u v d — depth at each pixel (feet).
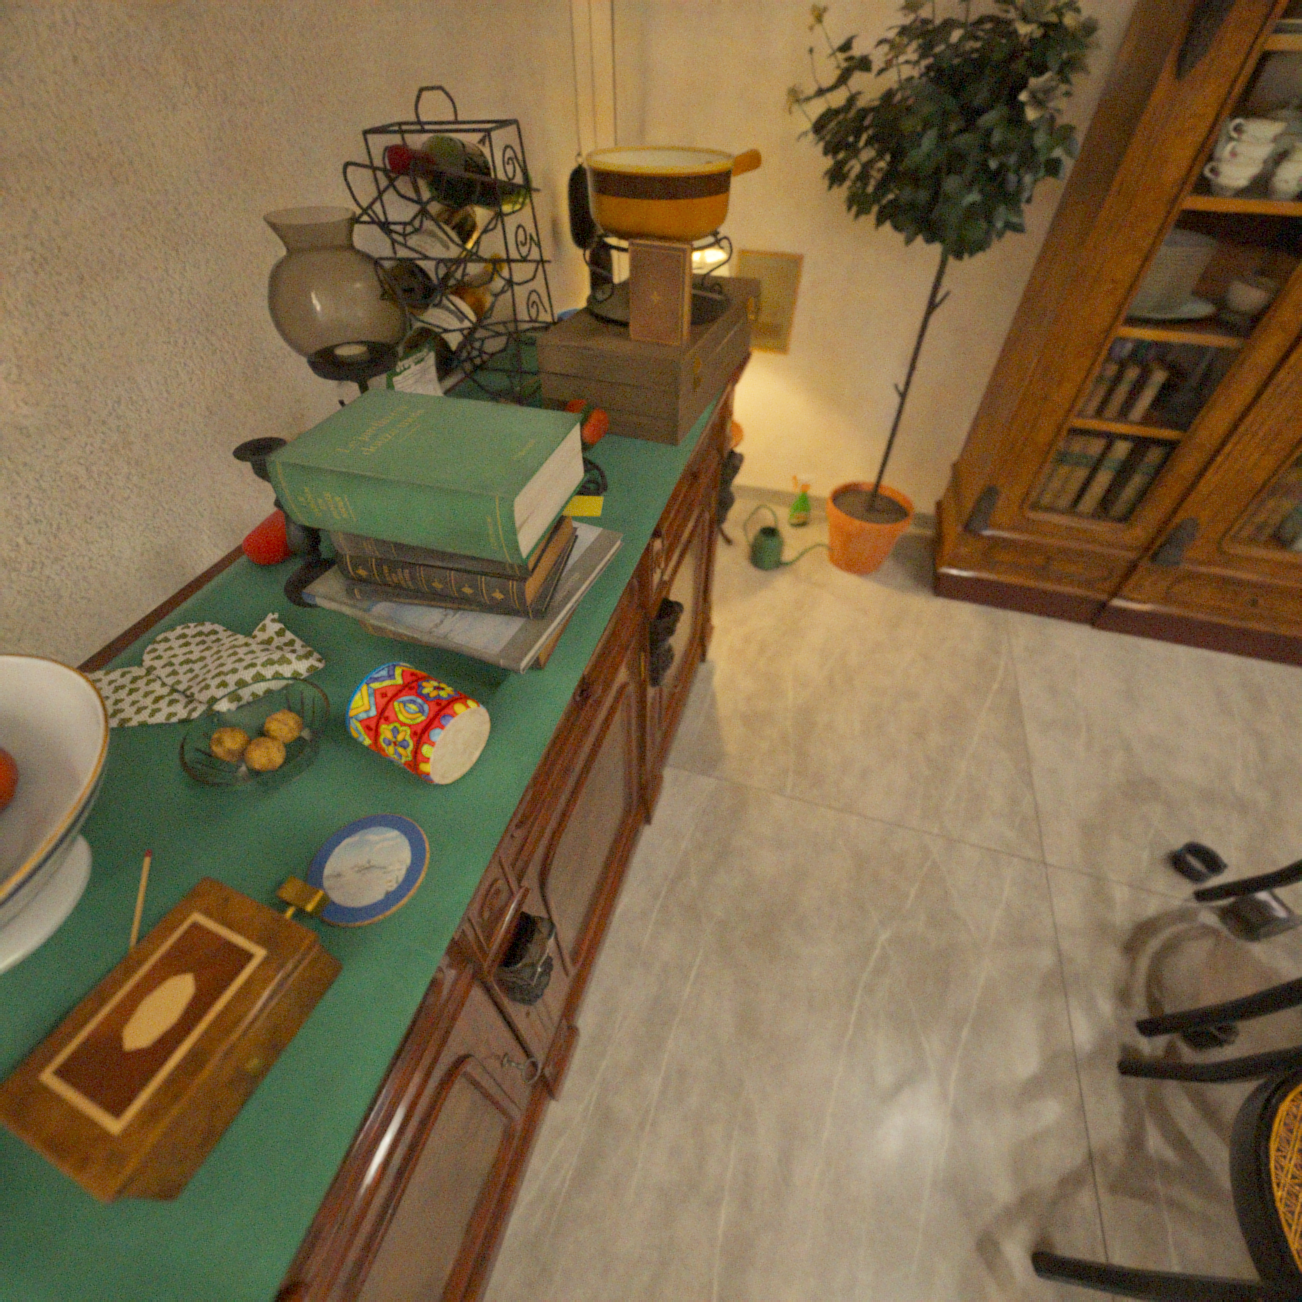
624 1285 3.236
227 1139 1.240
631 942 4.458
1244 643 6.456
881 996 4.220
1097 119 5.038
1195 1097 3.831
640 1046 4.001
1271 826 5.157
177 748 1.916
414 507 1.719
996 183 4.467
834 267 6.521
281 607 2.386
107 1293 1.088
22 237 1.829
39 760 1.611
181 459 2.425
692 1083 3.862
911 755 5.638
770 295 6.843
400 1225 2.033
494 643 1.946
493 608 2.018
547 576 2.102
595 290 3.498
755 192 6.278
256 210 2.502
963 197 4.462
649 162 3.407
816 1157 3.612
